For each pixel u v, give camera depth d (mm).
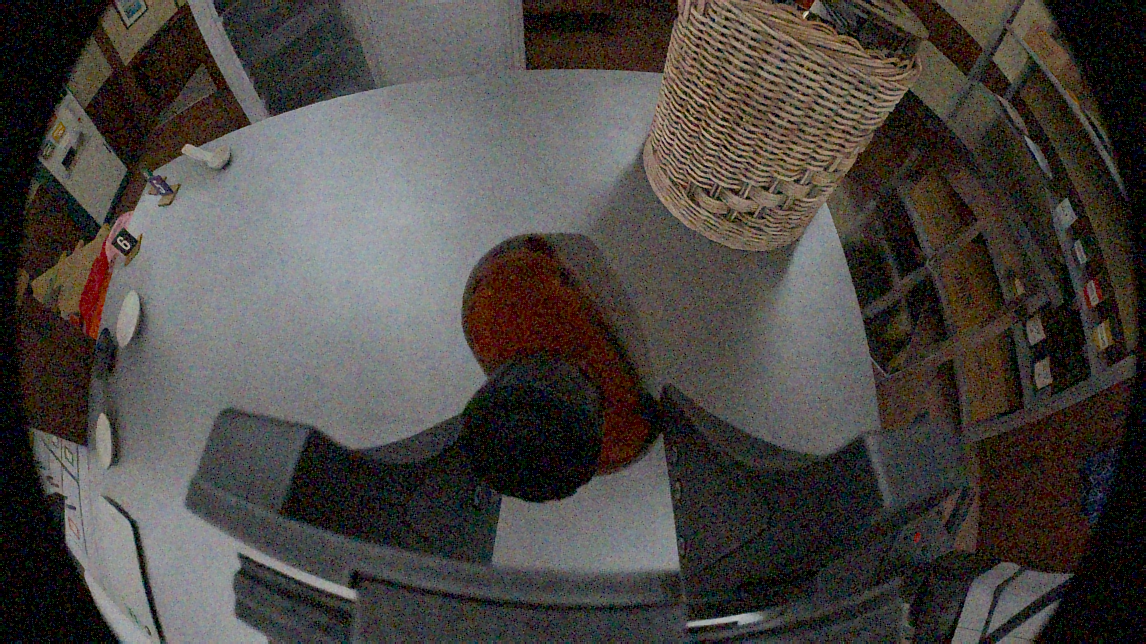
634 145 434
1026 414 645
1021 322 753
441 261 374
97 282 443
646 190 410
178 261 371
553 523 295
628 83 477
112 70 888
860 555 255
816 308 369
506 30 928
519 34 951
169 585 203
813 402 334
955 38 886
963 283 1073
